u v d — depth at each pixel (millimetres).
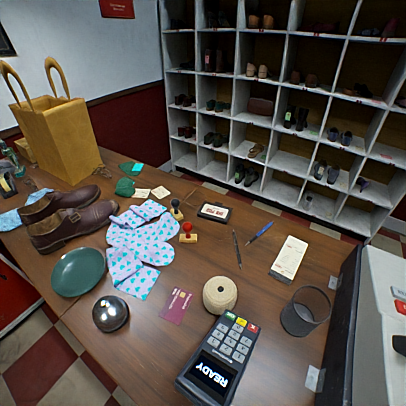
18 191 779
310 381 338
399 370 215
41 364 990
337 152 1739
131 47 1473
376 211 1687
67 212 565
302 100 1668
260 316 445
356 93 1338
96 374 973
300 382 339
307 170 1765
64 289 464
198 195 776
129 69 1547
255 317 443
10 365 981
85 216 604
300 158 1925
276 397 323
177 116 2234
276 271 522
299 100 1682
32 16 916
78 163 812
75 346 1070
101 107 1474
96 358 363
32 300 1141
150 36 1573
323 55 1390
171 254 571
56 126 672
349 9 1167
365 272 382
